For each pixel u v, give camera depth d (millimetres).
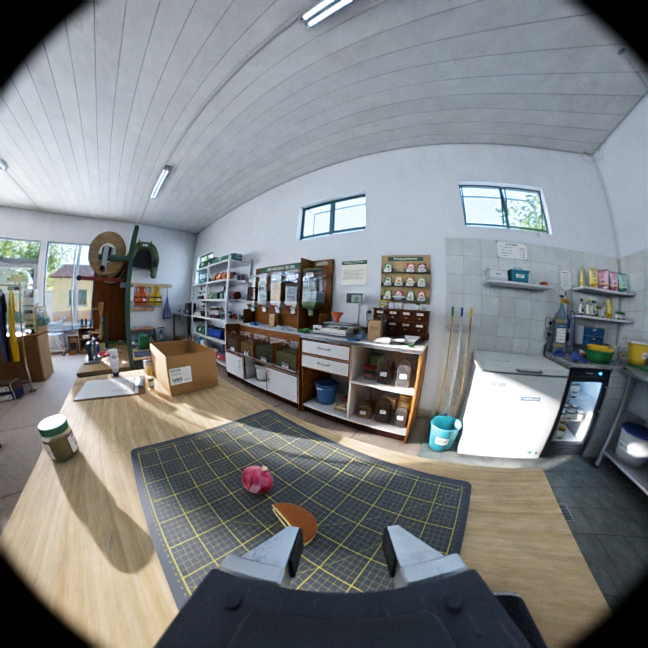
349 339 1820
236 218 3831
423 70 698
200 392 632
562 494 434
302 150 2160
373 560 138
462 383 1682
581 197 803
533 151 1021
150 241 3834
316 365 2026
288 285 2877
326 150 2170
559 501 405
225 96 978
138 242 3394
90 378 423
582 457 584
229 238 3958
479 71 508
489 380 1168
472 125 1167
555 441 823
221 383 752
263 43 492
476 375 1361
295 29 414
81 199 1393
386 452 412
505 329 1562
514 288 1486
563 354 997
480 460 1134
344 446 437
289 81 952
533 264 1334
